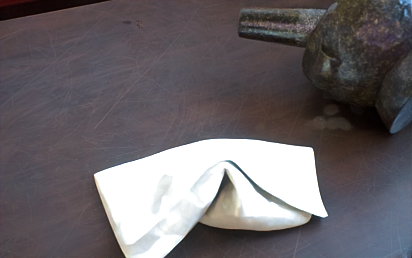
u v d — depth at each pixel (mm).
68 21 595
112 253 362
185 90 506
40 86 501
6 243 364
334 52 422
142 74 523
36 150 435
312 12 459
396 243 379
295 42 467
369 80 421
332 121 480
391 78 411
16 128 455
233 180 342
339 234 383
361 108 497
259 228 365
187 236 375
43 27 583
